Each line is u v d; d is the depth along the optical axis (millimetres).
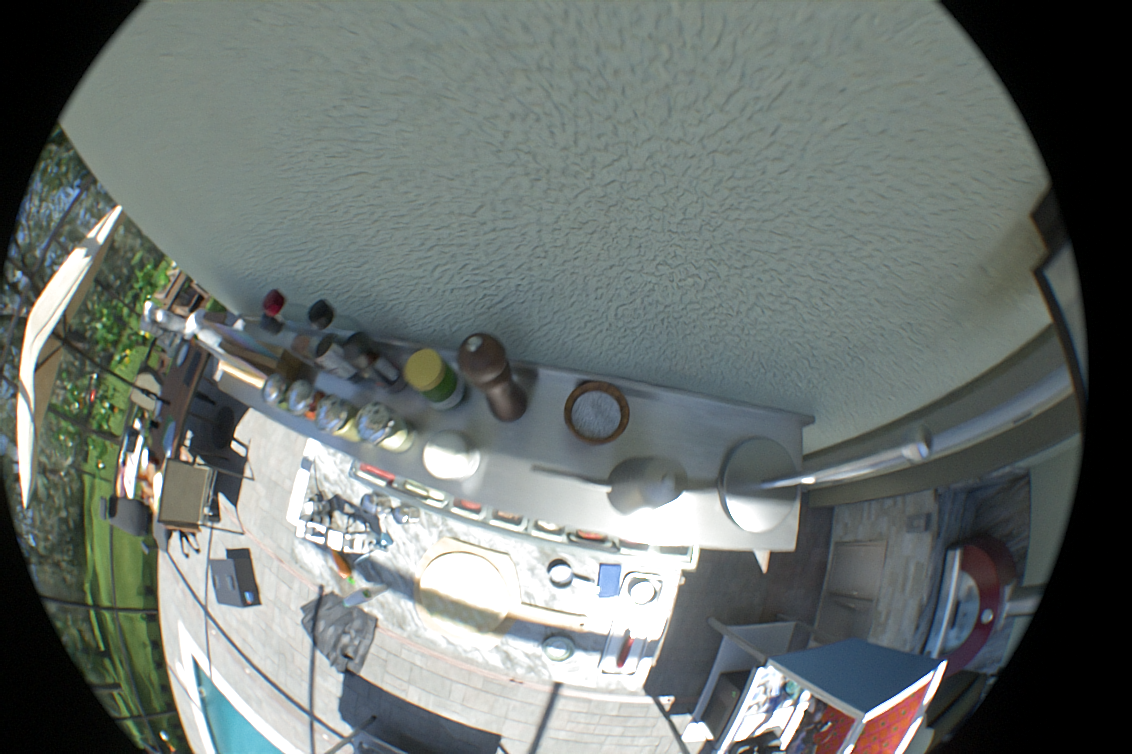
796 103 75
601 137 137
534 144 151
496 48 95
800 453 375
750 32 55
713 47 70
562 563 797
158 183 141
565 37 86
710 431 409
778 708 527
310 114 127
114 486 997
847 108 60
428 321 400
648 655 646
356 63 97
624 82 103
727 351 294
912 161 53
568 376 427
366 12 66
